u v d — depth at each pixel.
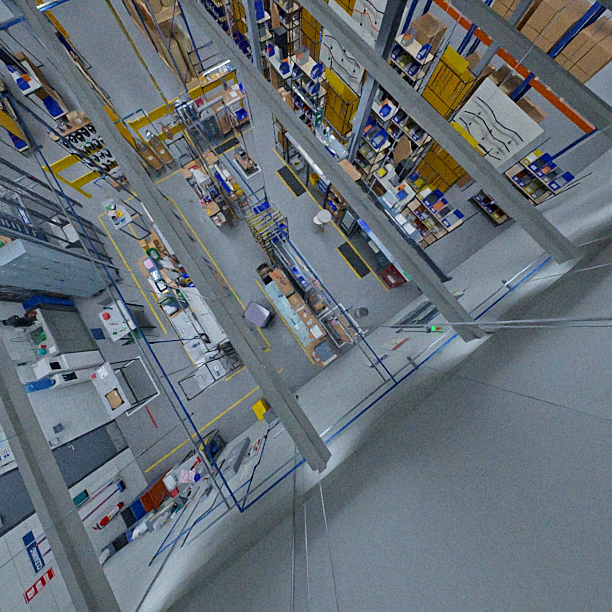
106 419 4.644
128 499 4.095
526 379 1.453
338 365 4.559
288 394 1.834
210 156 5.006
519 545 0.836
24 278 3.830
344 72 5.577
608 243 2.223
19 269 3.646
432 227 4.592
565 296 1.938
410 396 2.015
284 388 1.843
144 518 3.401
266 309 4.240
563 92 2.473
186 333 4.299
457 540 0.964
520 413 1.279
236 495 2.483
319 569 1.234
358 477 1.640
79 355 4.572
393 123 5.162
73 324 4.889
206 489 3.051
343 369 4.087
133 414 4.834
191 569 1.856
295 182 5.994
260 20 5.287
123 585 2.341
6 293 4.329
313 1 2.676
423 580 0.921
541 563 0.767
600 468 0.877
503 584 0.779
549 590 0.710
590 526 0.769
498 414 1.362
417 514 1.159
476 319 2.354
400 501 1.278
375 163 4.918
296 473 2.104
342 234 5.702
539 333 1.746
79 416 4.229
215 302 1.901
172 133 5.384
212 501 2.743
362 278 5.469
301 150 5.119
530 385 1.396
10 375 1.853
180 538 2.442
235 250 5.606
